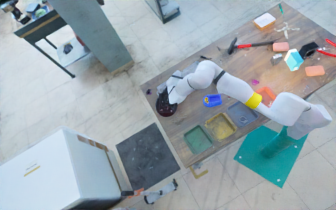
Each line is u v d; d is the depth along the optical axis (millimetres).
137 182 1998
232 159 1880
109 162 1888
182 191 1865
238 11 2650
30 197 1292
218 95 1235
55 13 2075
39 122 2655
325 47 1236
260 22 1408
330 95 1915
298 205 1610
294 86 1178
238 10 2658
